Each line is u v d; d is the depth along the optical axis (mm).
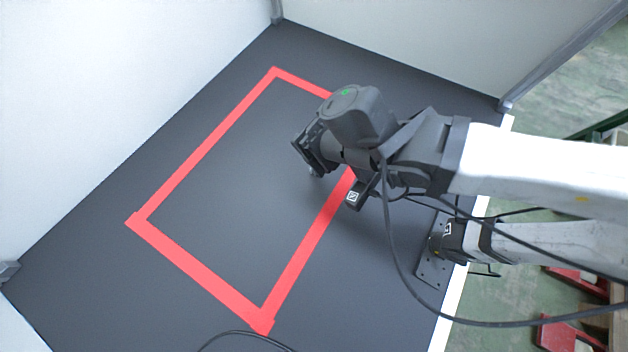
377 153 222
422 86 714
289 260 506
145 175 605
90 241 535
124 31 487
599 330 983
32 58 395
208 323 460
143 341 450
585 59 1701
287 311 465
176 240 531
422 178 212
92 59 464
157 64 577
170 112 675
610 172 148
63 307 479
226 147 636
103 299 484
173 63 612
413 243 515
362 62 766
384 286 480
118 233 542
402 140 220
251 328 455
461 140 196
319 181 586
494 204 1255
